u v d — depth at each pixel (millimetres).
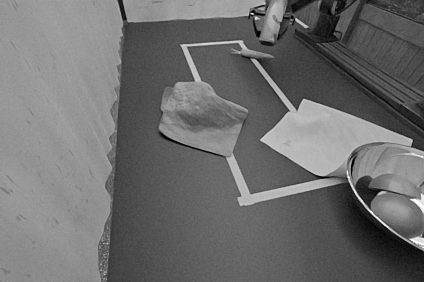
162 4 1163
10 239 193
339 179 520
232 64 893
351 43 1578
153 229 426
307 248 411
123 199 467
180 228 429
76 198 329
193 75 824
